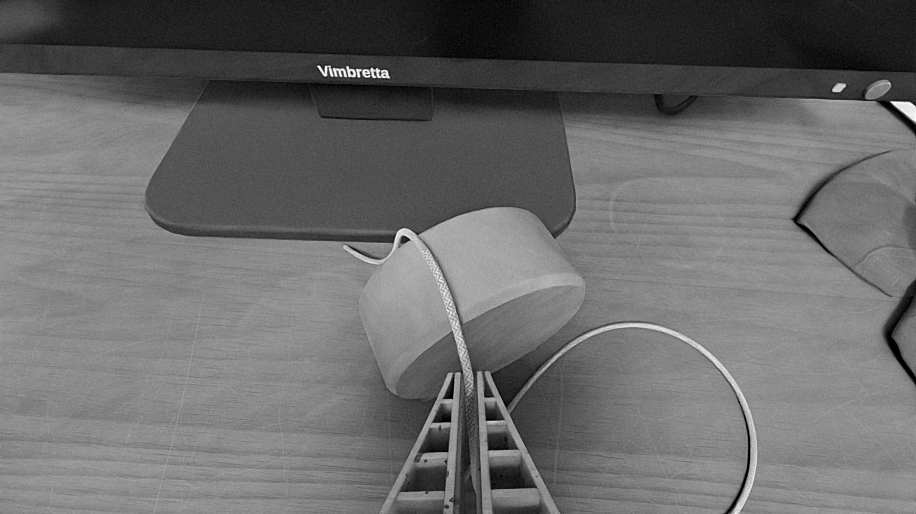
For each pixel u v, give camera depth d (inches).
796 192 11.62
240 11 8.48
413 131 11.84
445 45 8.97
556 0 8.10
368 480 7.56
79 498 7.34
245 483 7.51
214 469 7.62
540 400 8.39
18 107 13.10
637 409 8.33
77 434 7.91
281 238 10.14
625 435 8.05
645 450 7.91
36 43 9.23
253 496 7.40
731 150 12.52
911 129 13.18
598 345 9.05
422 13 8.40
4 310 9.29
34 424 8.00
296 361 8.76
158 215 10.04
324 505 7.34
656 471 7.72
